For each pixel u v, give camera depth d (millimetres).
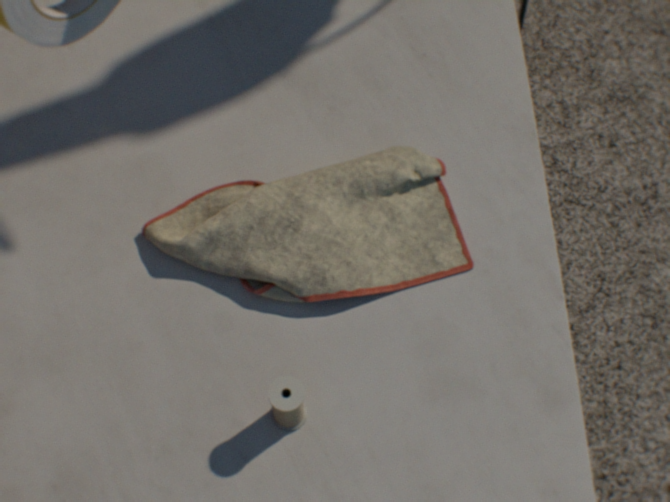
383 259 833
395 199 850
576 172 1920
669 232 1867
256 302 826
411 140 883
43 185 871
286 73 912
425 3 941
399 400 791
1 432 785
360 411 789
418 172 853
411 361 804
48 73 917
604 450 1708
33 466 775
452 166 872
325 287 811
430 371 800
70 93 908
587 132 1954
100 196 866
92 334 817
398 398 792
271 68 915
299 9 940
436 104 897
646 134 1951
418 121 891
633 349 1779
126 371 804
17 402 795
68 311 825
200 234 820
